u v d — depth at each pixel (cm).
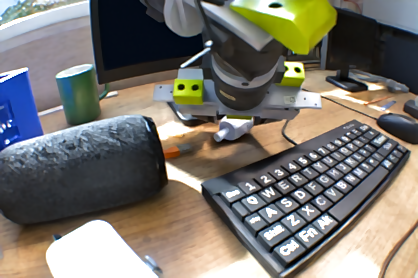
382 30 111.9
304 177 23.1
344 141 28.5
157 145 20.0
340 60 52.2
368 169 23.0
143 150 19.1
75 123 38.1
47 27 39.6
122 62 33.8
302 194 20.6
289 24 10.5
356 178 21.9
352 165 23.9
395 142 27.8
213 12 12.9
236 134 31.9
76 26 43.5
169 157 29.9
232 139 32.5
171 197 23.7
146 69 36.4
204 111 27.6
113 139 18.6
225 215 19.7
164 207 22.4
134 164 18.7
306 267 15.8
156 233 19.5
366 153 25.8
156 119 39.7
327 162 24.7
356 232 18.1
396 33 120.8
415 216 17.8
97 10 28.1
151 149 19.5
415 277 11.3
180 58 38.5
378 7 78.3
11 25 40.9
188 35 18.2
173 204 22.8
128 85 57.0
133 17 31.4
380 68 127.8
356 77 67.5
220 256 17.5
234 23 12.6
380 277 12.7
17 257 14.3
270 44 13.6
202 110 27.4
